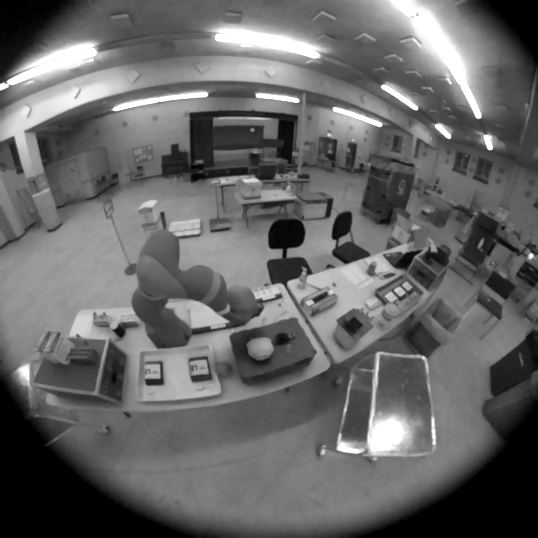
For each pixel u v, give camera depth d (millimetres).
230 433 792
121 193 5866
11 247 1759
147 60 2255
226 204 4728
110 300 1677
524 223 3463
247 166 7769
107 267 2191
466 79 1477
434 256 1345
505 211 3050
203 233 3386
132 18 901
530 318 991
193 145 6678
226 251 2939
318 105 8361
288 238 1986
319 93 4293
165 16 1121
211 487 386
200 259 2703
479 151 5228
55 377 267
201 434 739
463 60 1089
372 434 408
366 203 4411
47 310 1106
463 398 695
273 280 1765
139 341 785
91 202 5044
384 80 3312
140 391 513
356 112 8804
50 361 306
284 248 2035
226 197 5214
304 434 813
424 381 579
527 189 3097
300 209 4104
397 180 3629
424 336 1286
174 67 2656
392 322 1032
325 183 7466
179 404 537
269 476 508
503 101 1257
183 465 483
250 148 9556
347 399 827
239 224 3779
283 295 1289
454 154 6853
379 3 850
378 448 343
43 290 1316
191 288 505
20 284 1147
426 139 6919
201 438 709
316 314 1143
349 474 474
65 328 1062
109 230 3223
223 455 620
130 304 1725
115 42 1195
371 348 1506
